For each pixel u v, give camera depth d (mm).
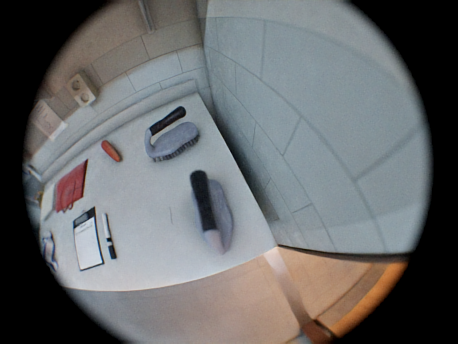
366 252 93
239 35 176
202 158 368
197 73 471
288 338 513
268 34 124
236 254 252
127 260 241
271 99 198
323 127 127
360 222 104
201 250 259
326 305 628
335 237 152
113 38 214
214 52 315
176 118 312
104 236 267
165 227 285
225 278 888
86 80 250
